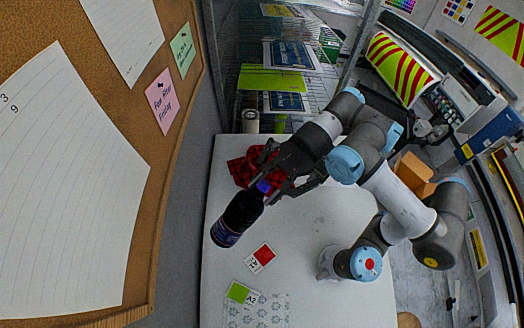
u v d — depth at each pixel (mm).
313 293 449
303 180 668
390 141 262
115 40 146
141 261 204
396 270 1161
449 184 214
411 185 1446
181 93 376
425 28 2257
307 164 305
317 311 416
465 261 1088
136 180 215
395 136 255
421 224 181
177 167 393
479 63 1319
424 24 2229
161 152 295
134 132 213
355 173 222
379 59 2039
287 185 298
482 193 1496
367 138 243
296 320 402
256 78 944
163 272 278
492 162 783
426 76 1347
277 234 555
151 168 260
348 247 529
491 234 1197
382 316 385
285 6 1015
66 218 97
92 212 130
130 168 203
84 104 121
